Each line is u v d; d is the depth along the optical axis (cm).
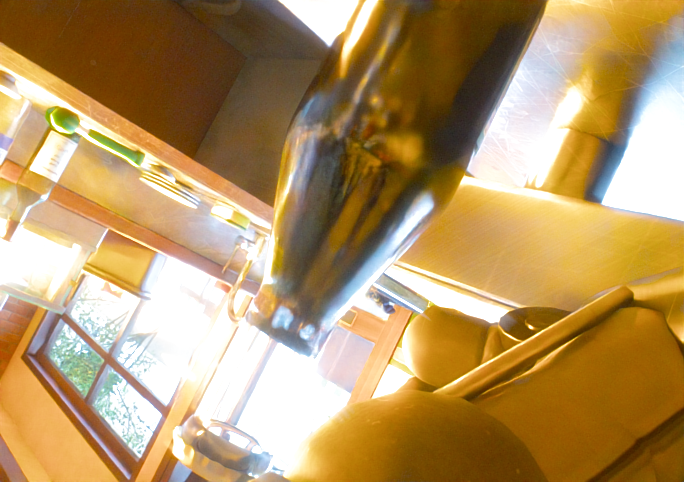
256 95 186.4
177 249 185.3
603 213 26.3
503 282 27.9
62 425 423.8
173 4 180.4
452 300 33.5
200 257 190.6
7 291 159.2
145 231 177.9
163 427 356.2
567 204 27.5
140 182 186.1
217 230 205.7
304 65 176.9
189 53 186.8
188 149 193.5
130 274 187.3
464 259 29.7
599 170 32.3
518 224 28.6
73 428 413.9
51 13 161.1
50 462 415.6
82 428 406.9
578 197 32.0
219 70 194.0
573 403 5.4
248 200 151.4
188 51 186.5
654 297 6.2
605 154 32.4
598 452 5.1
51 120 125.0
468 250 29.7
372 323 307.9
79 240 168.1
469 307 33.5
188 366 363.3
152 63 180.6
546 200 28.2
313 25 35.5
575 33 24.8
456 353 10.7
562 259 26.6
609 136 31.6
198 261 190.4
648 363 5.7
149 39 178.5
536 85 30.2
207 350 358.5
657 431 5.2
